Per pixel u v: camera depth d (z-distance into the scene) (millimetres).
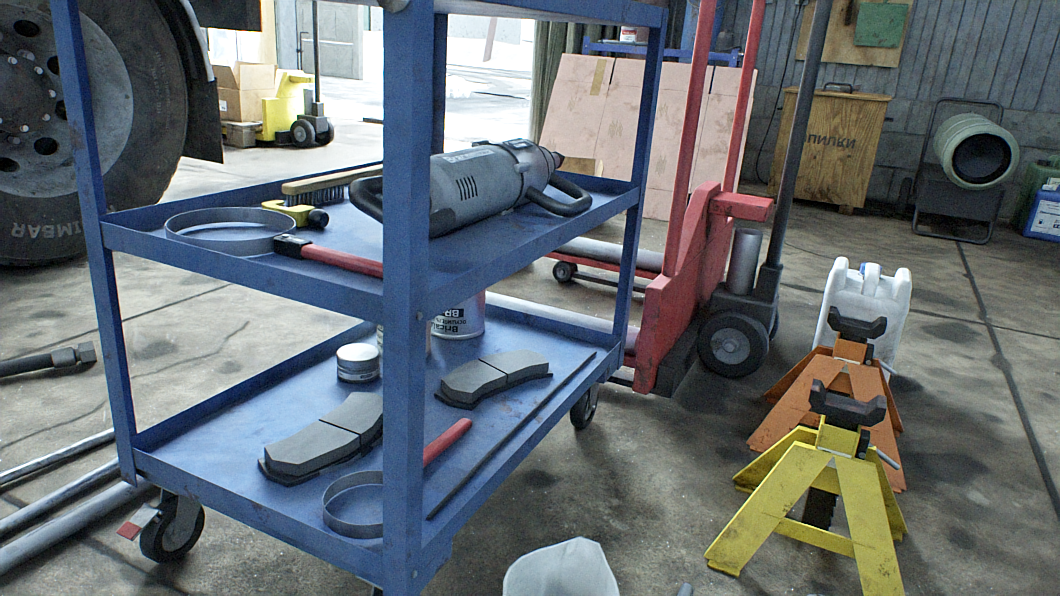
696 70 1427
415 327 717
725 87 3437
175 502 1043
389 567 821
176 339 1779
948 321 2318
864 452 1105
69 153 2352
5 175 2206
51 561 1049
